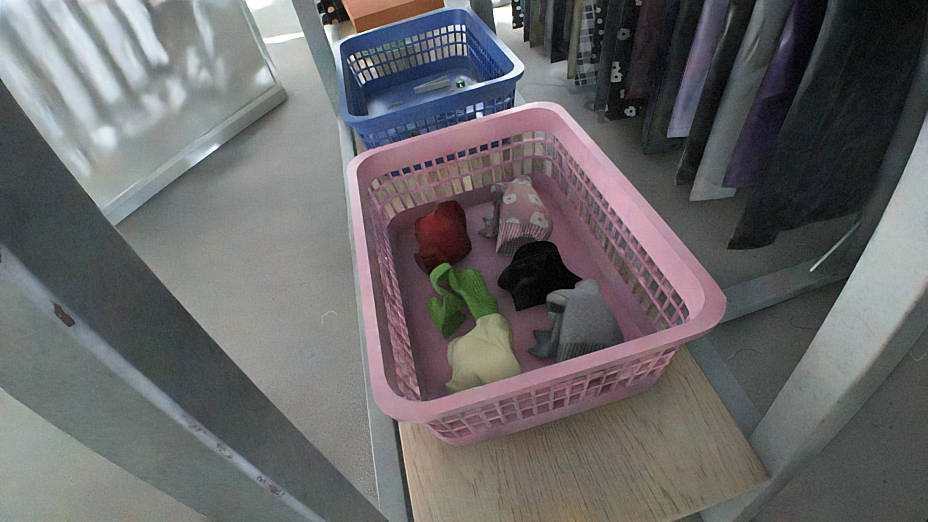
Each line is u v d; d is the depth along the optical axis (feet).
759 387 1.854
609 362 0.996
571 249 1.707
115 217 3.821
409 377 1.296
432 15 2.785
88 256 0.337
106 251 0.360
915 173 0.534
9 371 0.318
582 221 1.689
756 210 2.053
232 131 4.499
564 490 1.160
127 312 0.366
